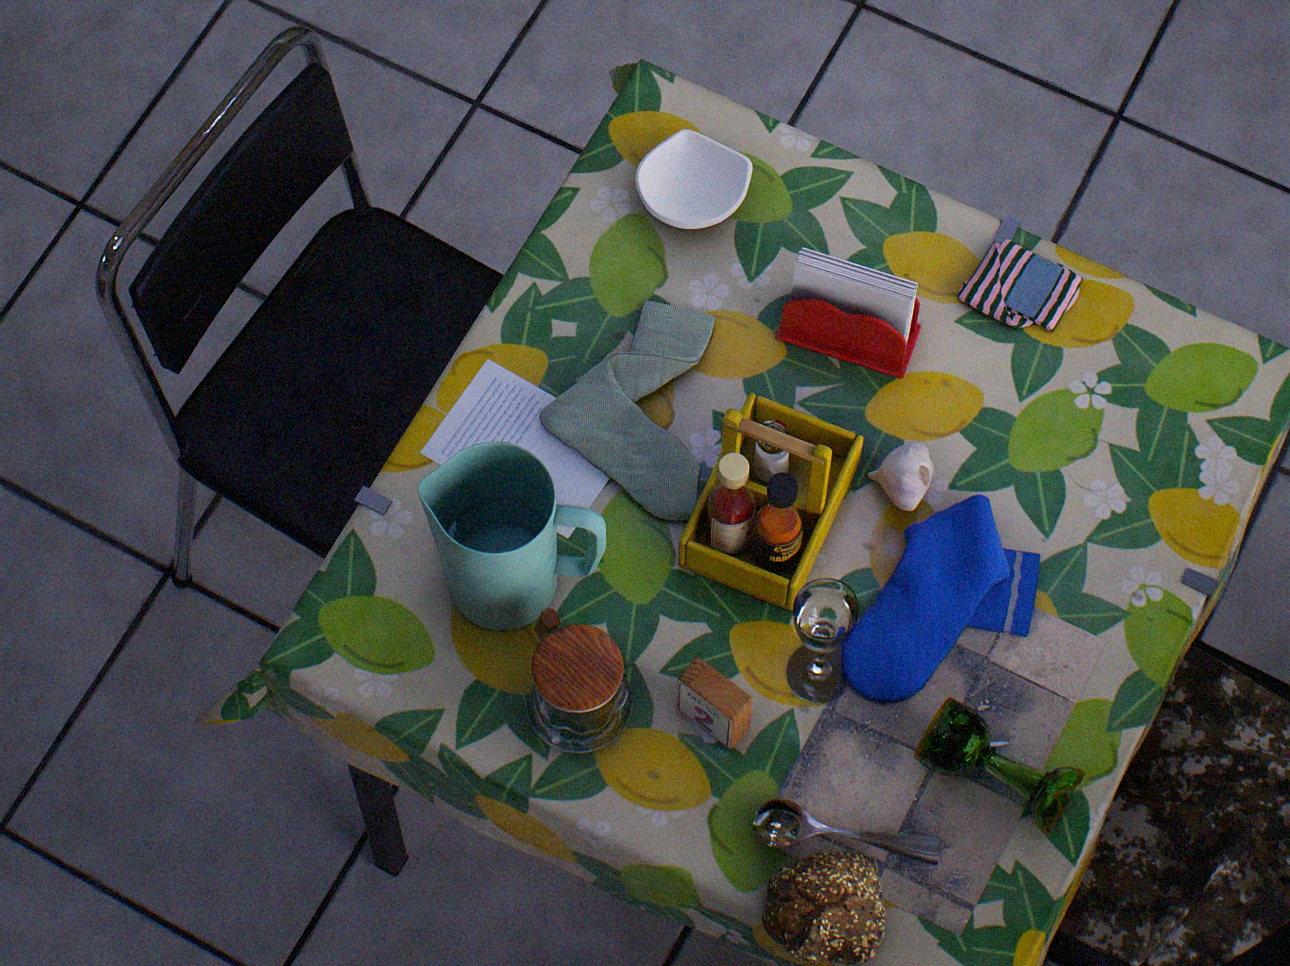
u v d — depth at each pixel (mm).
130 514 3689
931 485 2897
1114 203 3939
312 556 3657
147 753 3507
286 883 3414
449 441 2928
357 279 3365
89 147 3998
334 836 3448
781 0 4128
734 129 3133
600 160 3112
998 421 2936
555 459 2916
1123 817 2990
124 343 3044
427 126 4015
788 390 2958
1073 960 2912
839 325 2932
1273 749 3028
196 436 3254
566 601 2830
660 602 2829
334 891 3409
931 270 3035
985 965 2618
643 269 3038
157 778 3489
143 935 3375
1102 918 2929
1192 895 2921
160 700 3546
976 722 2690
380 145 3998
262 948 3367
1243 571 3633
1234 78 4050
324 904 3399
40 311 3854
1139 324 2997
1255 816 2976
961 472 2905
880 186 3092
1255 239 3905
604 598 2832
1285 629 3587
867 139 3999
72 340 3830
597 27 4105
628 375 2948
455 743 2747
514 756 2740
